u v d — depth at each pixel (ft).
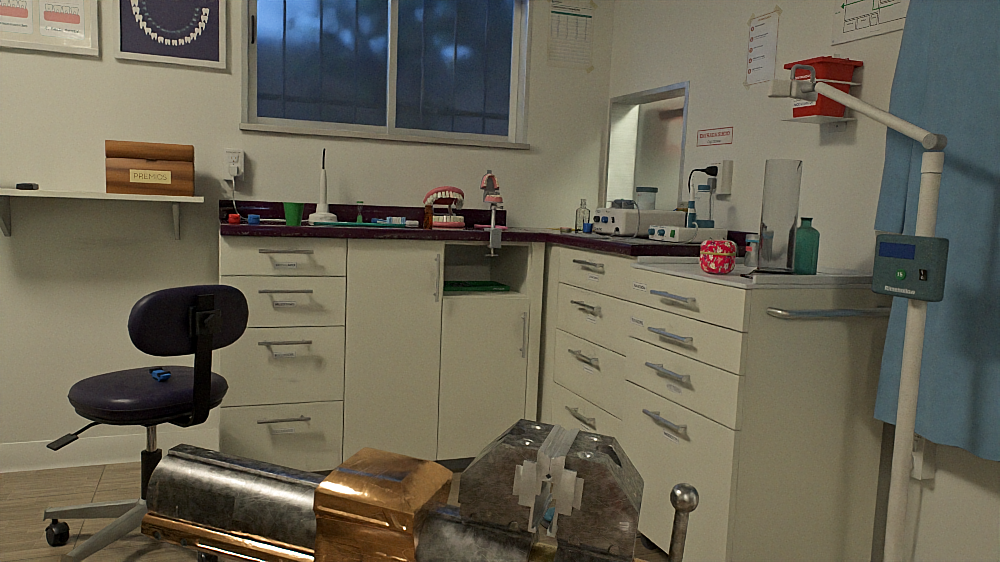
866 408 6.155
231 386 8.056
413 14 9.982
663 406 6.612
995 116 4.909
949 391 5.195
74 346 8.785
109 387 6.561
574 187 10.797
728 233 8.137
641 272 6.951
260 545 5.237
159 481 5.455
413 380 8.764
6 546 6.938
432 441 8.935
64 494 8.111
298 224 8.218
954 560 5.824
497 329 9.063
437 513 5.091
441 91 10.233
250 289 8.009
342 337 8.413
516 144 10.341
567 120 10.638
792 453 5.936
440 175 10.081
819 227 7.081
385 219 9.772
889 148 5.704
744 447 5.763
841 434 6.093
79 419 8.893
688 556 6.272
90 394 6.412
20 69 8.293
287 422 8.309
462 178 10.194
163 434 9.217
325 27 9.536
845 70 6.583
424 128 10.209
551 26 10.388
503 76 10.518
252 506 5.258
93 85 8.550
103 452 9.006
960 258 5.088
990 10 4.927
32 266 8.545
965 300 5.091
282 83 9.432
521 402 9.289
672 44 9.336
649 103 10.592
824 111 6.593
